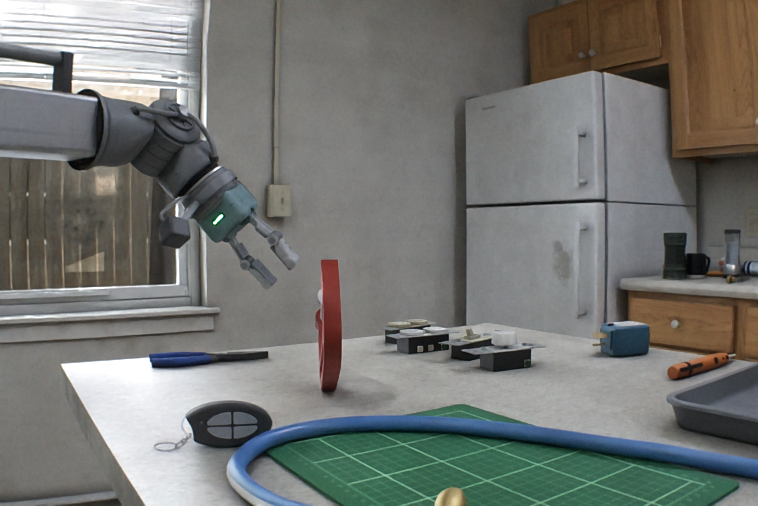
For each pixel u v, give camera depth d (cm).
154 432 53.8
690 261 220.8
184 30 224.5
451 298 291.5
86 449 205.5
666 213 247.8
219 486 42.4
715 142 224.7
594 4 268.6
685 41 233.1
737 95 215.6
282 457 48.0
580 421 57.2
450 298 291.2
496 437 52.1
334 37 255.7
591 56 272.1
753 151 213.6
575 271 223.9
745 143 214.2
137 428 54.7
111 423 55.7
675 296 211.0
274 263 244.2
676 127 238.7
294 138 247.5
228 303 234.4
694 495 37.8
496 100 263.4
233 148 234.0
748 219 245.0
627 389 68.2
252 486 39.4
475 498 40.0
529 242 250.4
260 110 239.4
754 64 208.5
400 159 274.7
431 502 39.6
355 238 263.5
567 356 88.1
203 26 232.4
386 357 89.6
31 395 195.4
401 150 274.9
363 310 266.3
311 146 251.6
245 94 235.9
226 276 233.8
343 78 258.6
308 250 252.0
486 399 66.2
